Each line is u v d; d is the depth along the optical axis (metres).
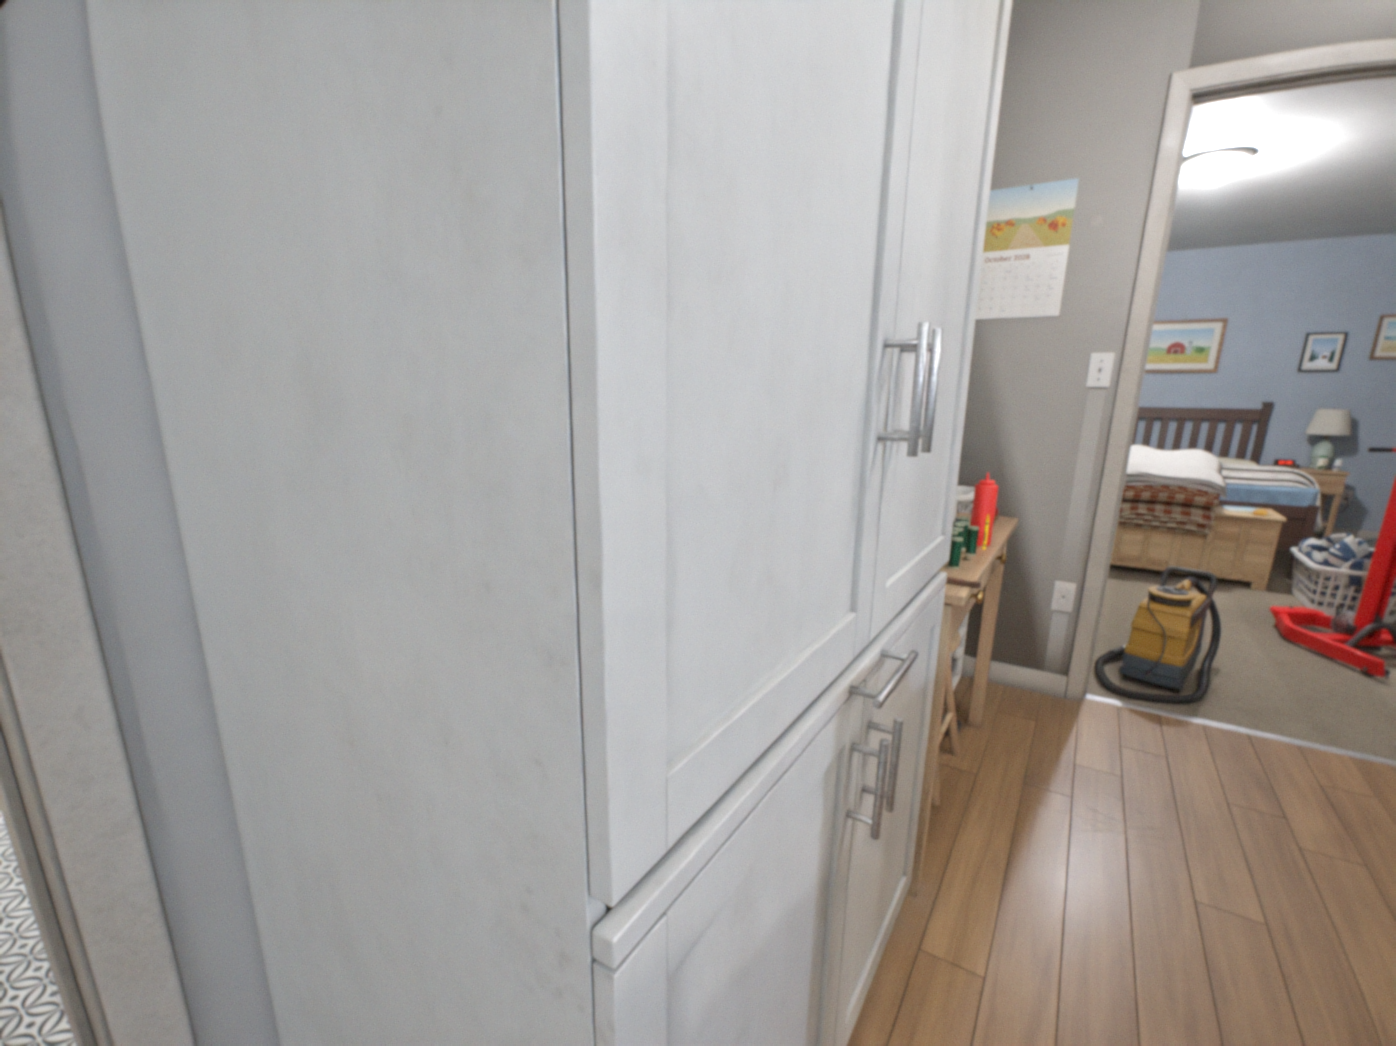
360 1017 0.601
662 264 0.325
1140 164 2.013
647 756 0.380
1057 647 2.428
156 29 0.436
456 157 0.314
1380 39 1.687
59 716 0.533
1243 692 2.515
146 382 0.559
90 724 0.549
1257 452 5.581
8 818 0.556
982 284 2.307
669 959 0.442
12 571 0.497
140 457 0.562
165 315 0.515
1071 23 2.030
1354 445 5.312
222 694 0.617
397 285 0.357
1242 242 5.325
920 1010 1.184
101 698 0.552
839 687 0.715
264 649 0.546
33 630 0.512
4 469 0.484
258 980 0.718
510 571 0.356
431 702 0.426
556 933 0.405
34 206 0.485
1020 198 2.194
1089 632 2.352
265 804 0.617
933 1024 1.158
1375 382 5.172
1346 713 2.358
